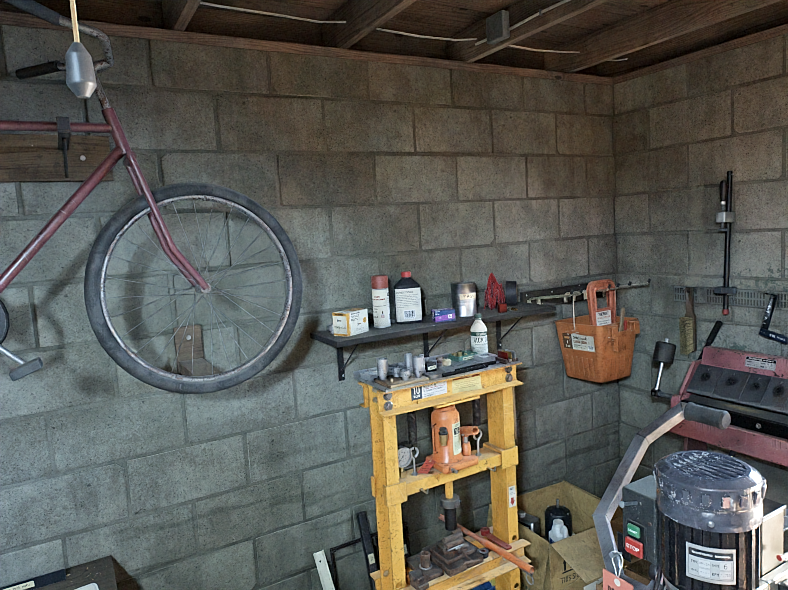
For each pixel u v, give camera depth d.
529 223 2.753
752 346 2.503
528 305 2.591
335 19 2.226
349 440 2.346
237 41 2.035
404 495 1.798
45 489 1.821
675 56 2.734
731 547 0.818
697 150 2.623
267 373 2.162
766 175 2.381
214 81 1.999
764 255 2.422
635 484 0.970
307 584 2.291
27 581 1.742
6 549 1.780
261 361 1.766
